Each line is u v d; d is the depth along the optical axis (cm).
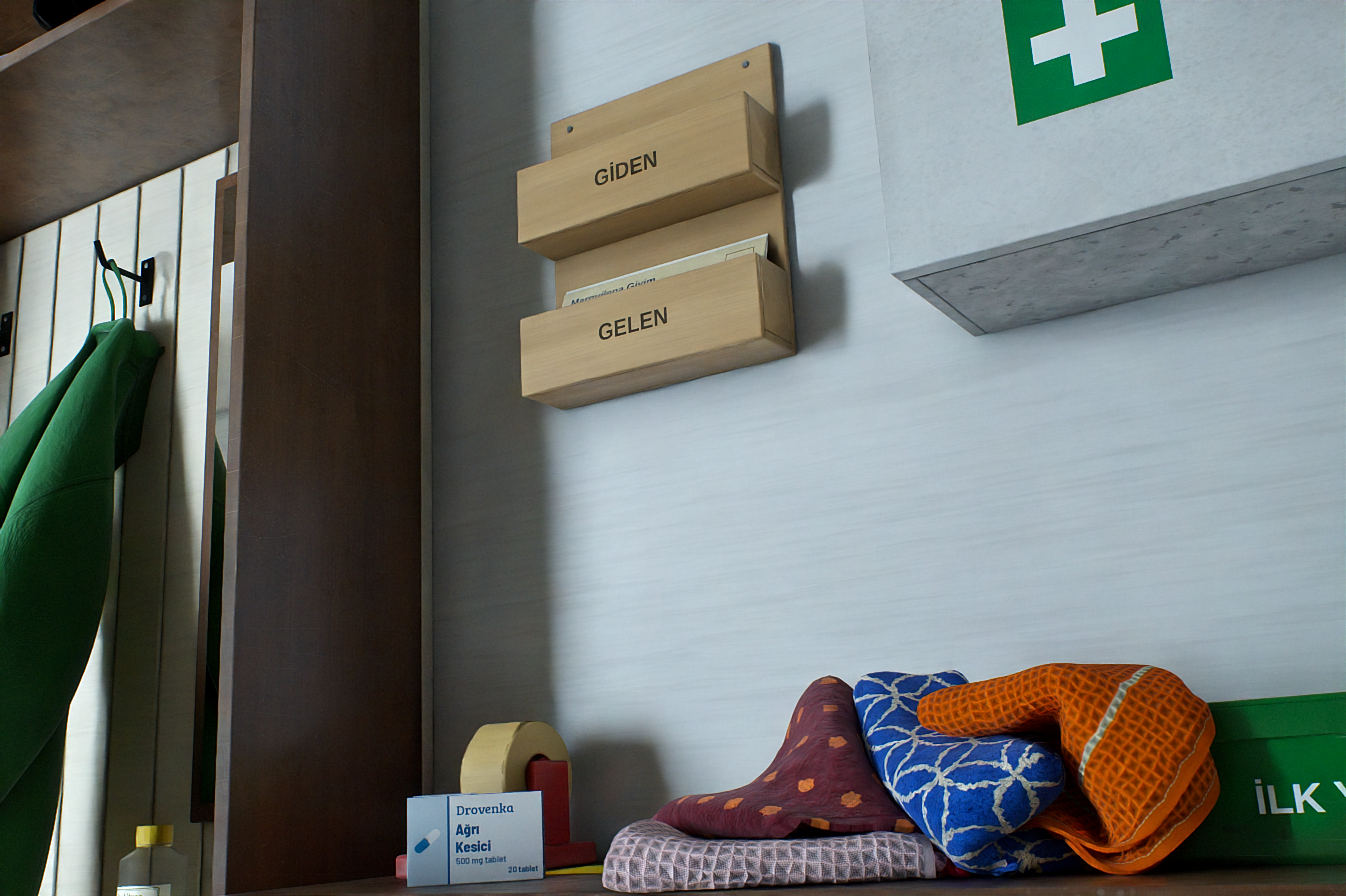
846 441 109.1
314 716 113.9
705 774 110.1
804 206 115.6
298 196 123.6
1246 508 91.7
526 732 109.1
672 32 127.4
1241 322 94.3
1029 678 73.3
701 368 115.0
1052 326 101.6
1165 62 83.2
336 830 113.7
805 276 114.2
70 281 169.8
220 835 104.6
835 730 82.1
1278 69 79.4
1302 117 78.1
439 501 131.8
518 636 123.3
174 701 143.6
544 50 136.0
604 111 128.8
